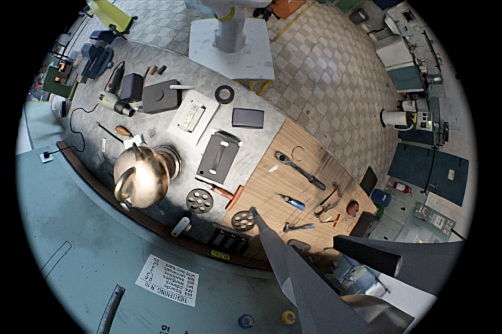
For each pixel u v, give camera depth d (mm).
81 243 159
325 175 592
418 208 955
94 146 378
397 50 718
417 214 936
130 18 535
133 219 431
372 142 1687
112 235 294
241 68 548
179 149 465
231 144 380
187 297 285
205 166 384
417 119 1110
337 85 1360
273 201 579
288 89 1305
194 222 550
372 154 1748
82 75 181
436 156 784
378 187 2013
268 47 530
